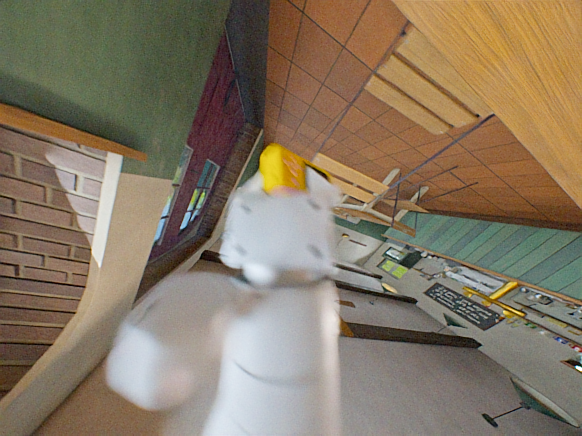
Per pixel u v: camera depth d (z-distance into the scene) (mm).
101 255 468
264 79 1021
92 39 229
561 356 2074
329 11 566
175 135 493
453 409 1382
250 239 86
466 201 1692
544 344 2208
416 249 2361
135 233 562
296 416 59
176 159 561
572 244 1290
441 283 3519
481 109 391
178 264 1469
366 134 1191
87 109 264
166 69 356
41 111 219
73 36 212
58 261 456
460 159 1077
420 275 3956
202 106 928
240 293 67
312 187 111
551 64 128
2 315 473
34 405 529
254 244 85
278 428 57
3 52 173
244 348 68
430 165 1280
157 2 278
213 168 1639
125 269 621
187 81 429
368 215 1687
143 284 1107
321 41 673
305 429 58
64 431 634
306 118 1278
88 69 241
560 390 1984
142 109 352
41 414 594
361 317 2300
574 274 1224
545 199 1160
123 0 238
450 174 1300
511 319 2471
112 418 704
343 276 3815
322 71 811
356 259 5561
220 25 436
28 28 179
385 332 1950
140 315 1088
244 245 86
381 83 421
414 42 313
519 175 1018
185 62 393
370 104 903
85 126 273
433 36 138
